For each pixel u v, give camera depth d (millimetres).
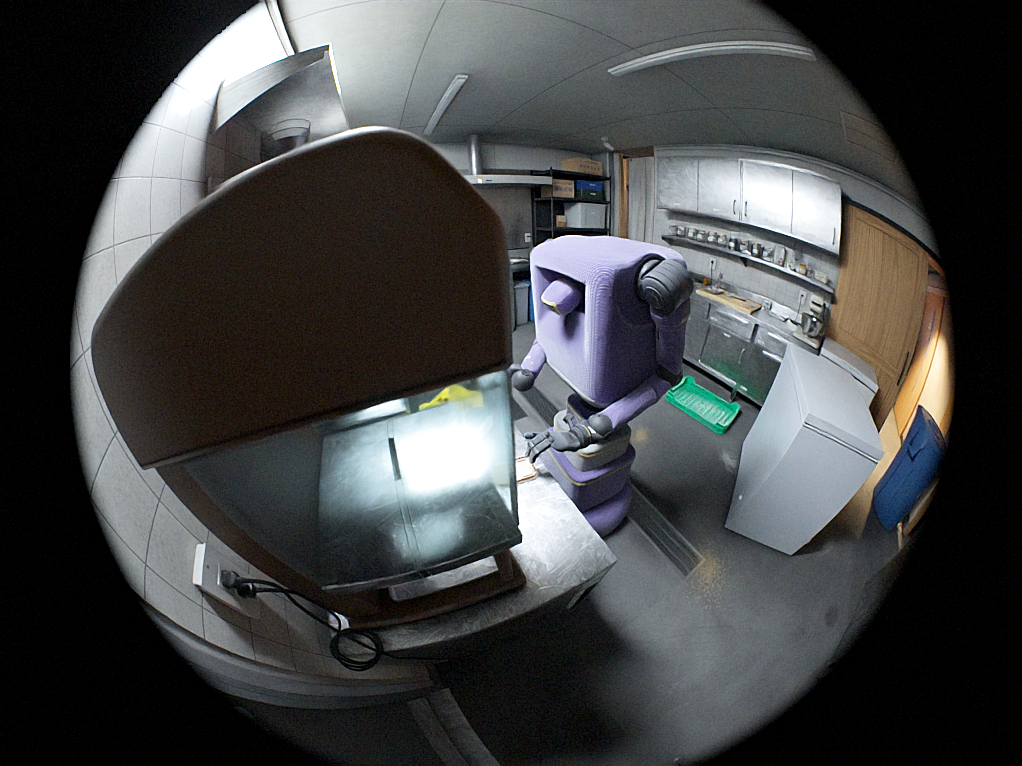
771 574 678
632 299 608
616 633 721
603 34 522
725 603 673
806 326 1170
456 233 116
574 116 1736
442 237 115
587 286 615
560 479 1125
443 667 615
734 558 865
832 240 846
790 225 1156
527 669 621
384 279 112
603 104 1396
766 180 1172
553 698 481
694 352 2243
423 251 114
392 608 320
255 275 81
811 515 611
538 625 631
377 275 109
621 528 1197
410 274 116
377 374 130
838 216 706
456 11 380
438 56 730
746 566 795
